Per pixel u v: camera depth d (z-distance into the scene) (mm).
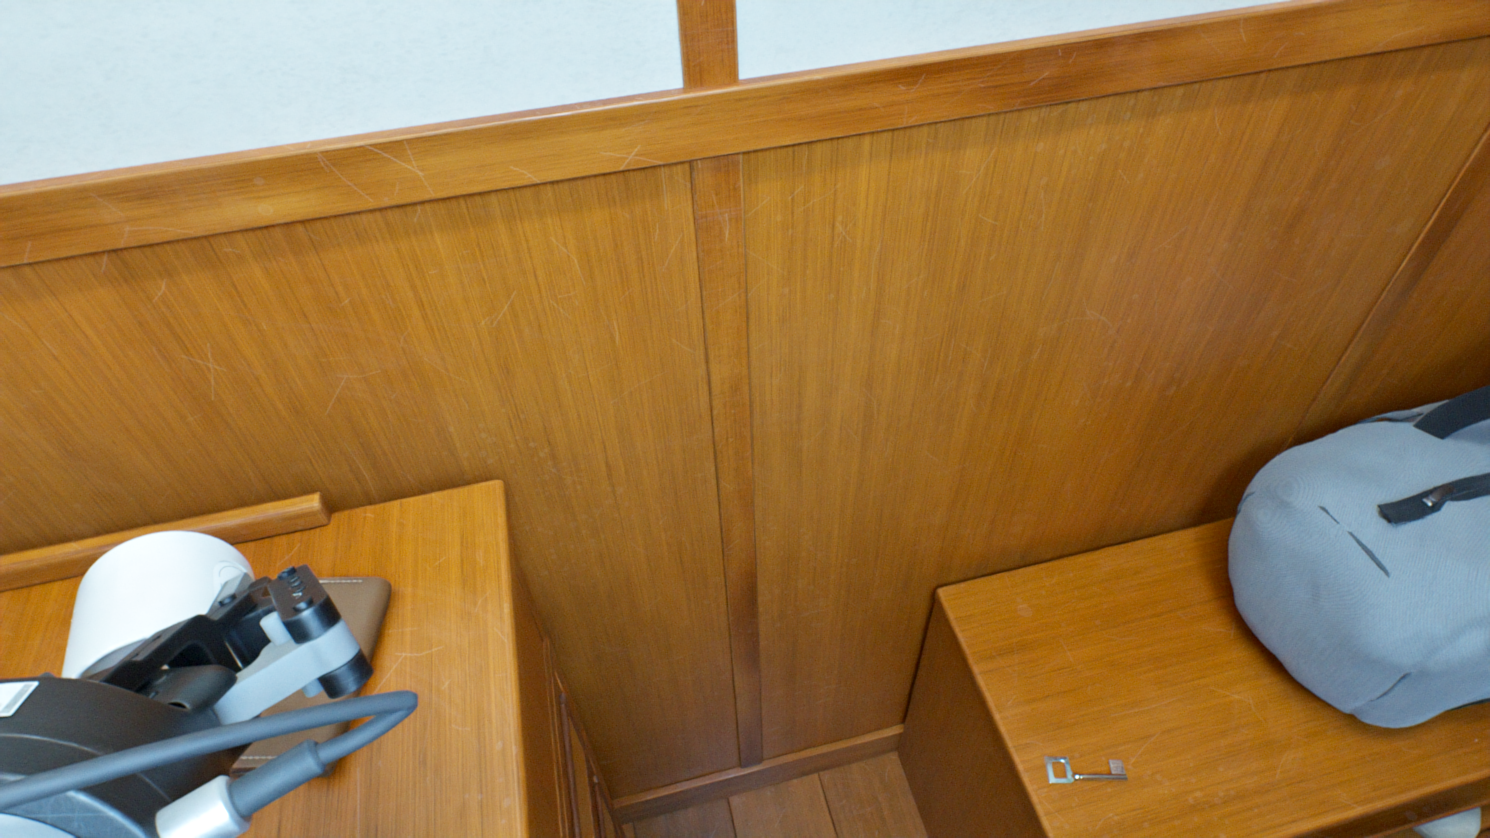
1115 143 596
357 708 161
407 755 459
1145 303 723
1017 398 772
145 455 585
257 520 543
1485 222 756
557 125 479
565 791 646
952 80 518
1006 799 873
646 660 941
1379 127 645
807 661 1036
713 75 487
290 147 457
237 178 458
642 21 461
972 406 764
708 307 605
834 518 836
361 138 462
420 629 510
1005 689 870
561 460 686
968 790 988
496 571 535
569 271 562
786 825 1223
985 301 675
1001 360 730
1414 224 735
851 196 574
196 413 570
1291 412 902
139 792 156
